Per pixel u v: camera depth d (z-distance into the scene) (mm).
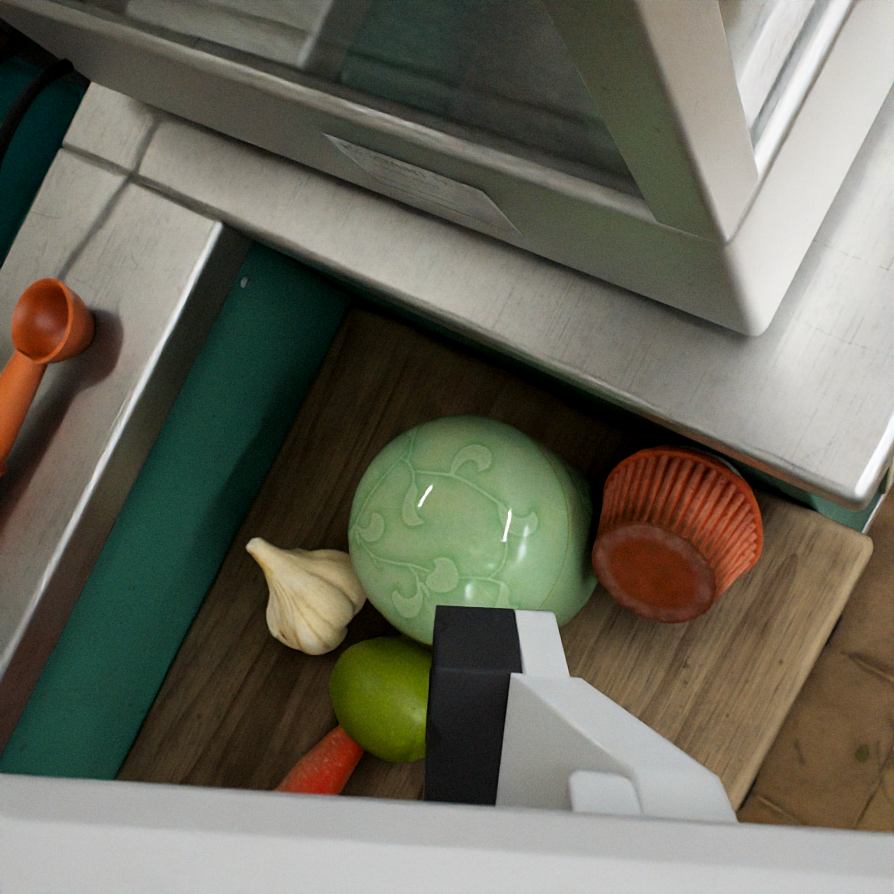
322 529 539
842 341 304
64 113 1487
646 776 79
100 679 523
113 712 545
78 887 53
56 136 1485
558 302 350
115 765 570
